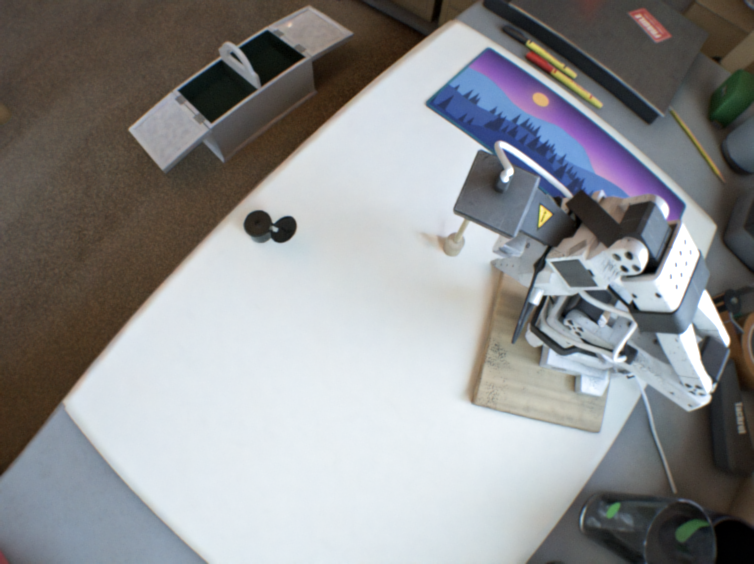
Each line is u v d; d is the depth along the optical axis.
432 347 0.488
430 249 0.519
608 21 0.618
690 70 0.658
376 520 0.435
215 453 0.449
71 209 1.339
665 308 0.242
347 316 0.495
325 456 0.453
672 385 0.298
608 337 0.330
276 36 1.331
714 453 0.468
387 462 0.453
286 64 1.388
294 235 0.519
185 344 0.481
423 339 0.490
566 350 0.391
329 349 0.484
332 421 0.463
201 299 0.495
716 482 0.457
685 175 0.586
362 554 0.424
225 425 0.458
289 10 1.602
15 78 1.515
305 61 1.300
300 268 0.508
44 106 1.468
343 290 0.503
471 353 0.487
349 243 0.518
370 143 0.556
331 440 0.458
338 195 0.535
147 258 1.297
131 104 1.461
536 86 0.592
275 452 0.452
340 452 0.454
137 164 1.388
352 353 0.484
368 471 0.450
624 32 0.612
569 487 0.446
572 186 0.546
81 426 0.448
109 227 1.323
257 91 1.260
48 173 1.379
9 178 1.373
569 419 0.452
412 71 0.593
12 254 1.288
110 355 0.473
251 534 0.426
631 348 0.312
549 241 0.287
